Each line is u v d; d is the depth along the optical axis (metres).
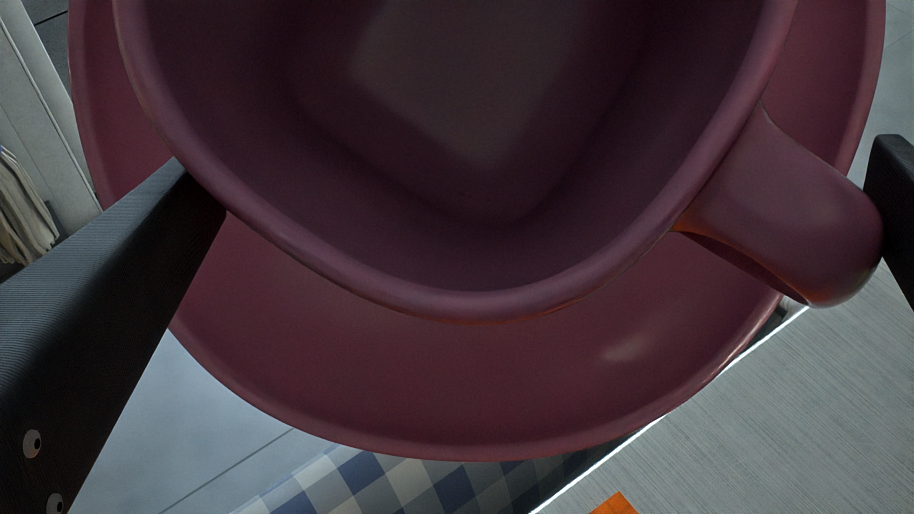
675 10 0.149
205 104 0.120
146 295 0.110
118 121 0.181
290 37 0.167
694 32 0.136
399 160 0.178
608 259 0.107
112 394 0.101
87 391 0.095
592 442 0.180
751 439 0.389
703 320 0.182
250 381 0.182
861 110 0.173
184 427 1.483
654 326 0.185
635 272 0.188
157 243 0.113
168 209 0.117
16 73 1.523
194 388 1.530
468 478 0.417
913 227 0.112
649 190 0.115
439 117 0.182
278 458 1.434
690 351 0.181
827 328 0.421
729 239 0.113
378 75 0.182
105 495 1.417
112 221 0.110
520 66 0.181
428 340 0.190
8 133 1.575
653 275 0.187
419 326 0.190
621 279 0.188
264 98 0.150
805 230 0.109
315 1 0.170
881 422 0.389
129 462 1.450
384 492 0.399
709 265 0.184
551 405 0.185
